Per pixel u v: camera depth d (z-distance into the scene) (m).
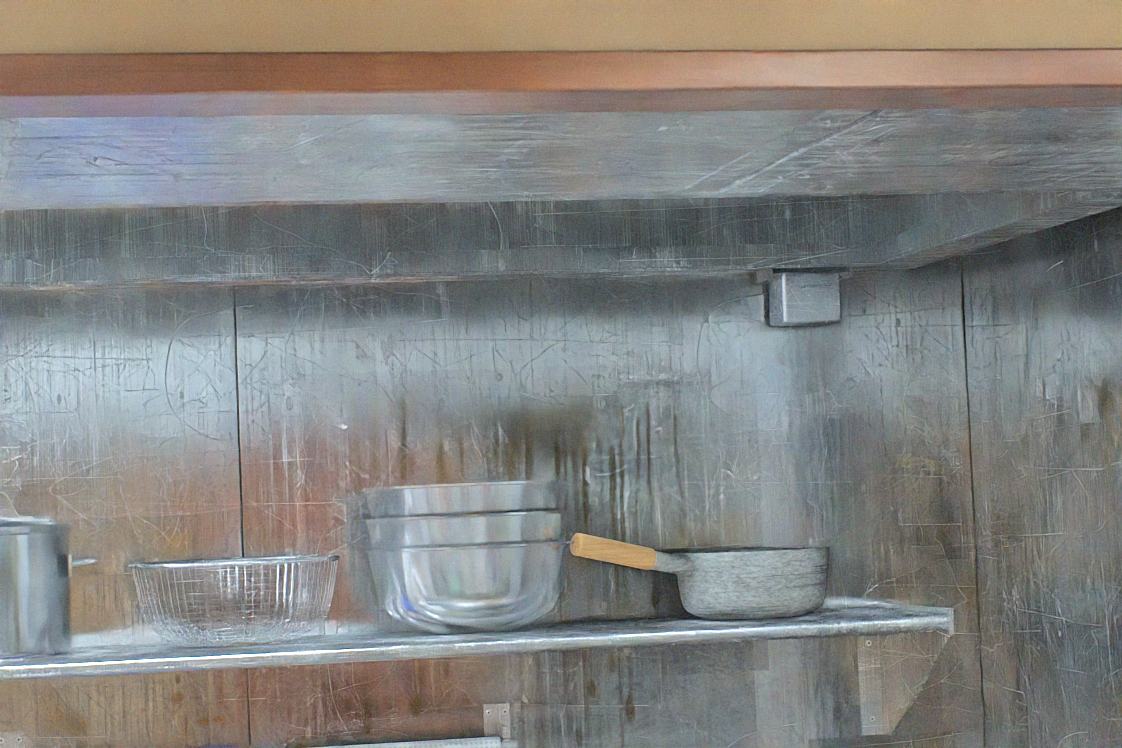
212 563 2.823
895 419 3.257
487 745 3.056
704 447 3.205
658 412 3.196
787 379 3.232
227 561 2.824
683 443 3.200
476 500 2.887
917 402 3.264
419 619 2.925
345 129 1.095
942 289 3.280
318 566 3.015
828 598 3.225
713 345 3.215
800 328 3.239
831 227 3.239
